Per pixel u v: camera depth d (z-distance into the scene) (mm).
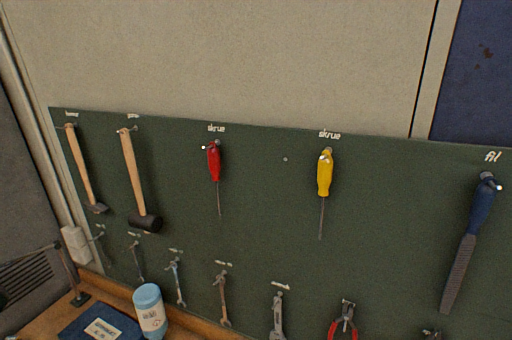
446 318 598
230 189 708
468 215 478
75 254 1207
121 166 856
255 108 624
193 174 741
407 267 589
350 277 661
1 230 1048
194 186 757
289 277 744
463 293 560
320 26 505
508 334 556
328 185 558
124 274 1122
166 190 812
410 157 501
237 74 610
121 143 813
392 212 555
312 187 608
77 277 1359
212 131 660
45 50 837
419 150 490
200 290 941
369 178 547
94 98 831
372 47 485
